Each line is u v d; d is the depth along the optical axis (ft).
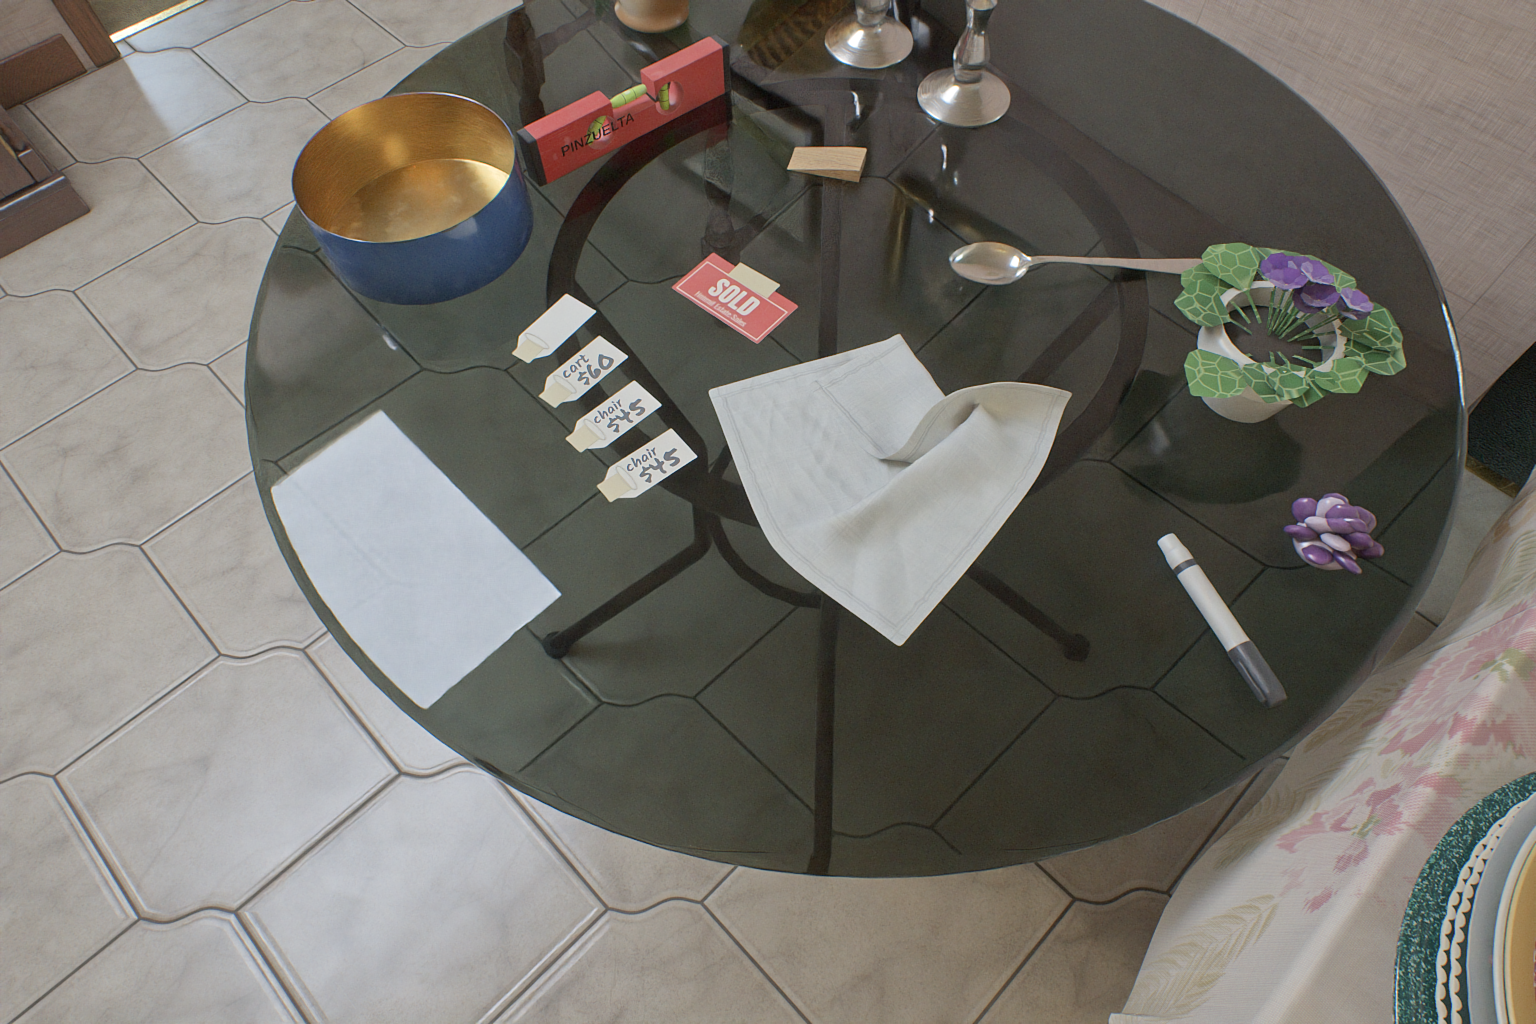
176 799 4.380
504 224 2.766
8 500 5.191
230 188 6.398
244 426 5.423
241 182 6.427
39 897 4.174
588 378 2.667
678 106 3.186
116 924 4.116
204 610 4.853
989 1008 3.926
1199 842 4.246
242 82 6.954
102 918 4.129
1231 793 4.351
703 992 3.965
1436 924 1.686
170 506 5.162
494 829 4.301
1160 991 2.142
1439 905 1.701
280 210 6.290
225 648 4.749
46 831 4.314
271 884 4.192
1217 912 2.136
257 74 6.999
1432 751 1.971
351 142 2.939
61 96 6.893
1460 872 1.712
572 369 2.684
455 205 3.012
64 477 5.261
